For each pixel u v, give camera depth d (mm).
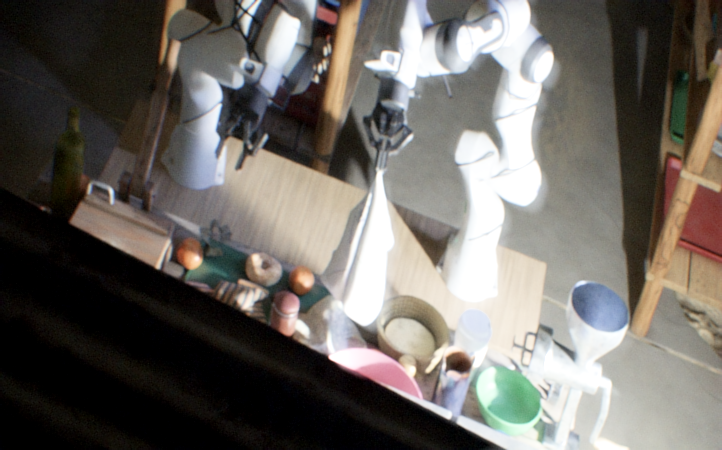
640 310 5602
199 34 4269
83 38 5893
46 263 1419
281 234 4450
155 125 3924
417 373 3920
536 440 3913
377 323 3912
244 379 1426
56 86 5667
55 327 1387
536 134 6294
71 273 1421
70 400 1351
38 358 1356
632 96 6669
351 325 3955
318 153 5355
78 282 1420
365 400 1480
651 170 6350
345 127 5979
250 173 4588
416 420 1485
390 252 4529
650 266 5535
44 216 1469
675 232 5415
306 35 4149
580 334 3683
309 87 5364
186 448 1360
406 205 5773
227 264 4017
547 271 5748
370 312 3848
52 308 1407
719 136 5430
